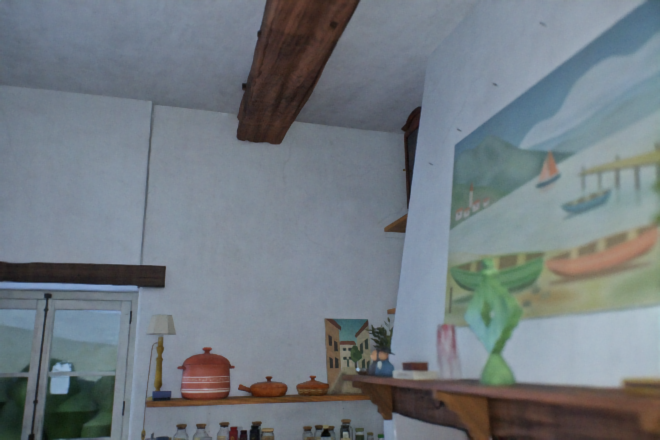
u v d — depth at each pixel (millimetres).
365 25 2463
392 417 2296
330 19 2133
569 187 1431
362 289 3589
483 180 1881
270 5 2105
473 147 2000
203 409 3120
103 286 3107
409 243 2509
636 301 1149
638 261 1164
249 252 3417
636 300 1150
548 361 1430
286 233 3520
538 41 1776
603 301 1240
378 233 3721
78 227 3105
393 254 3718
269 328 3343
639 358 1154
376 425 3404
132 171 3260
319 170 3697
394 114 3569
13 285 3029
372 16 2392
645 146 1206
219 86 3156
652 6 1265
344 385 3336
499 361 1387
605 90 1367
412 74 2954
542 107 1620
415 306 2310
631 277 1175
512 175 1709
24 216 3044
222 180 3473
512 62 1913
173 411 3069
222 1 2287
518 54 1884
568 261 1380
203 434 3089
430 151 2477
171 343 3151
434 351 2063
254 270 3400
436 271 2179
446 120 2370
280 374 3298
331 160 3743
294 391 3299
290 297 3429
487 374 1385
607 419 1186
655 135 1184
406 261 2502
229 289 3325
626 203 1228
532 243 1541
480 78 2130
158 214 3301
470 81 2212
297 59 2511
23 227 3029
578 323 1350
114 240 3139
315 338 3416
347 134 3829
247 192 3505
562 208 1442
